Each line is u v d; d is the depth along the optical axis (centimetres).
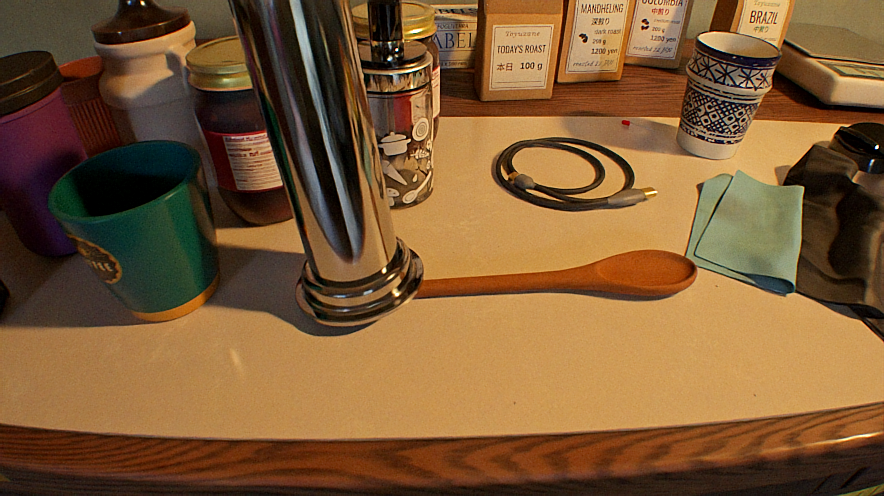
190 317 29.9
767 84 41.6
